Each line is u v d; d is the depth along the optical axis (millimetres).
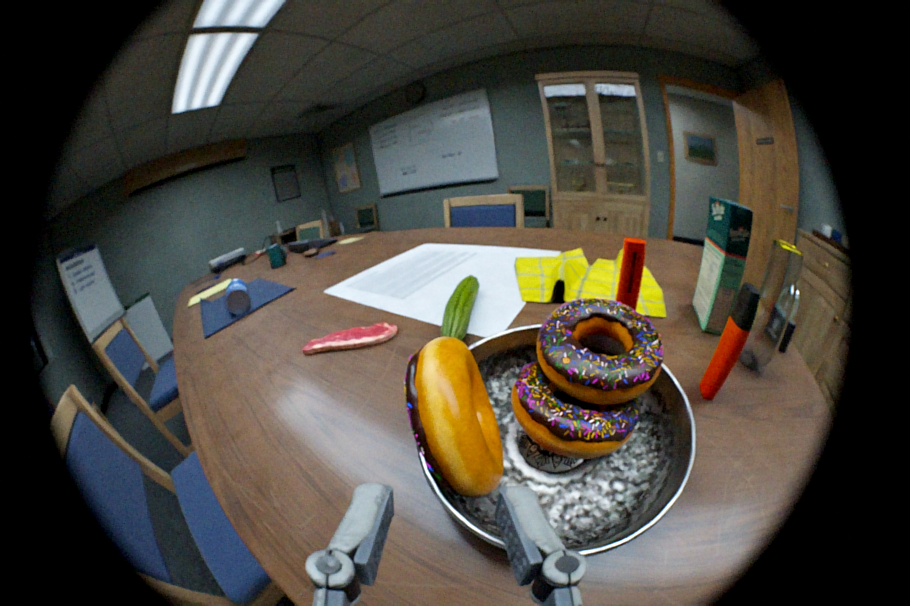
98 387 755
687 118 1743
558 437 124
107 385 965
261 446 176
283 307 502
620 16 669
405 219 3463
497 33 1332
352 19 925
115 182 903
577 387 137
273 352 334
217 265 1365
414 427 101
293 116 2425
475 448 96
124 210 1153
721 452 84
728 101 987
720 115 1308
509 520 54
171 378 657
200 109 1134
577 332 182
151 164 1279
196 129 1414
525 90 1893
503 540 53
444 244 771
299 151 3329
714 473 74
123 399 983
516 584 71
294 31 834
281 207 3314
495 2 872
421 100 2459
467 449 94
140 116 552
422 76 2235
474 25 1212
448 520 120
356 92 2330
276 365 302
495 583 74
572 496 116
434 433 97
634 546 66
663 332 236
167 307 1931
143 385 1244
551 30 1169
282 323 426
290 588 61
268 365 303
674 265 401
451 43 1517
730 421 100
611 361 132
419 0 840
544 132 2048
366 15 918
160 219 1682
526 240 693
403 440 186
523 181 2428
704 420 118
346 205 3938
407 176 3095
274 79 1370
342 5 734
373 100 2735
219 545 169
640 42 906
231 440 178
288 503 127
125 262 1305
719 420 108
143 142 868
